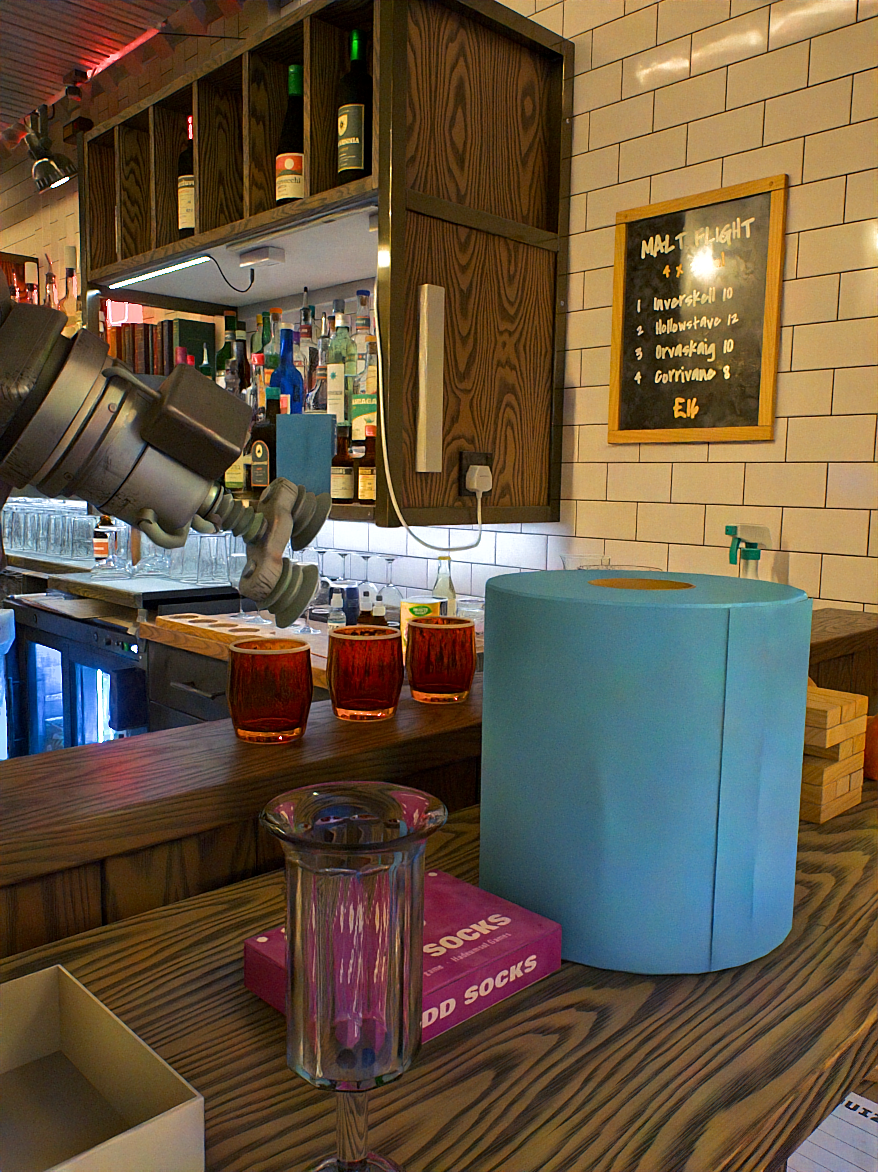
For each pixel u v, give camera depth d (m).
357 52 1.756
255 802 0.647
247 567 0.415
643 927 0.485
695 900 0.484
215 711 1.983
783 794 0.505
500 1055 0.419
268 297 2.648
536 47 1.855
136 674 2.172
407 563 2.385
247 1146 0.359
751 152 1.659
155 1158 0.313
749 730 0.481
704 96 1.716
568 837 0.493
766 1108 0.386
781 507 1.667
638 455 1.871
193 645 1.990
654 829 0.478
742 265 1.677
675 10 1.745
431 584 2.327
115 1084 0.374
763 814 0.494
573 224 1.944
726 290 1.703
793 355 1.630
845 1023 0.449
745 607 0.471
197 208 2.072
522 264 1.874
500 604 0.520
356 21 1.767
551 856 0.500
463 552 2.239
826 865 0.636
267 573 0.409
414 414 1.713
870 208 1.522
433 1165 0.351
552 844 0.498
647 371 1.833
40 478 0.371
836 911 0.567
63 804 0.584
